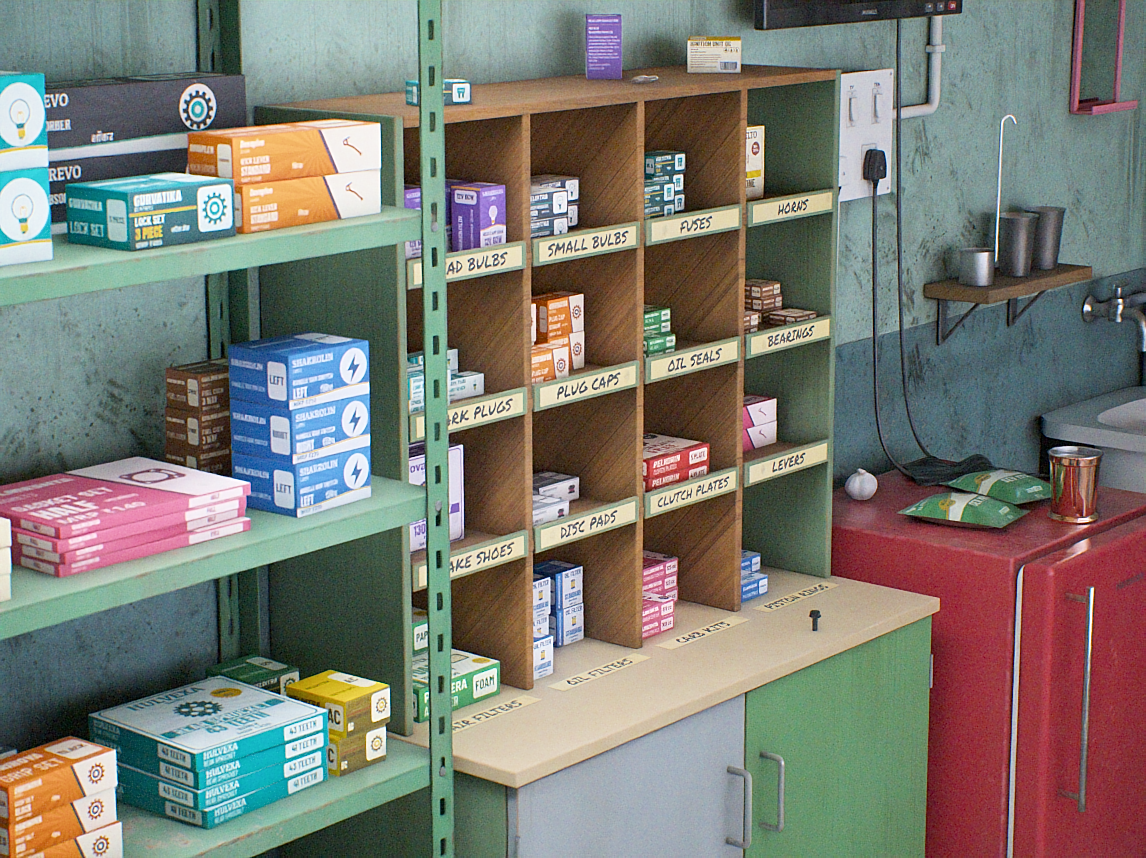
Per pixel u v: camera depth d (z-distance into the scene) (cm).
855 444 417.8
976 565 364.6
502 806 295.6
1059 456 377.7
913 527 377.7
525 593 318.5
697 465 346.6
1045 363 464.3
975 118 433.0
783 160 364.2
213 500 263.5
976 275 424.0
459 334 318.3
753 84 340.8
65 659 292.3
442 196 277.6
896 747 359.7
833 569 381.3
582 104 313.4
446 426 283.4
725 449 351.3
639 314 328.5
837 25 396.7
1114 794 381.9
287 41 305.9
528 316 311.2
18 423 282.2
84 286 240.9
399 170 289.6
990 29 432.7
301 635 313.4
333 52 312.1
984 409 449.3
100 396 290.9
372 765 288.9
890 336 421.6
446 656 288.9
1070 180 462.0
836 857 351.2
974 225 437.7
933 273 429.4
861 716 351.1
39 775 252.0
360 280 295.9
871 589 366.4
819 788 345.2
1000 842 370.2
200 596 307.5
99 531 252.5
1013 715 366.3
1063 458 377.2
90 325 288.3
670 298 353.1
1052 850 368.6
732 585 354.7
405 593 300.5
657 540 362.2
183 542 261.2
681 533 359.1
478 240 305.5
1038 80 447.8
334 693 286.2
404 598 300.5
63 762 255.7
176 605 304.6
